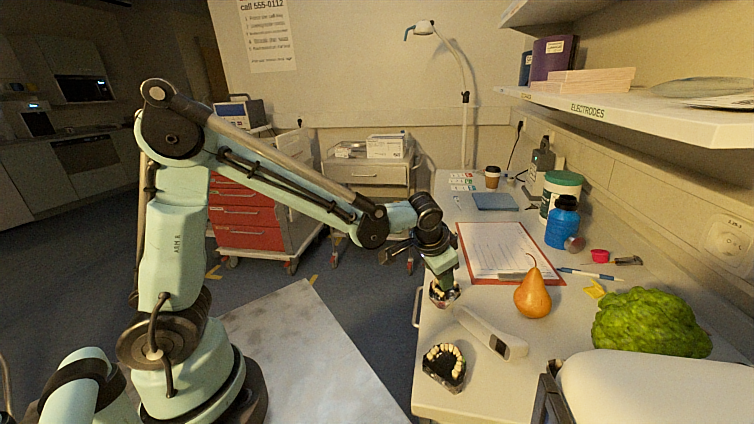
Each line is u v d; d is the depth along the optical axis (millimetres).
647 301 434
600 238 834
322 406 444
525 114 1621
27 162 3202
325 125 2297
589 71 624
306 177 307
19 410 1330
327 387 471
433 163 2303
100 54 4305
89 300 1993
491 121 2042
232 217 2011
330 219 370
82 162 3646
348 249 2440
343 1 1999
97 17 4275
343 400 451
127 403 189
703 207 509
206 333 369
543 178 1072
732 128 238
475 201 1099
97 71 3914
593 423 77
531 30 1201
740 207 450
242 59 2294
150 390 328
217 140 294
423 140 2250
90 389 146
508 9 1061
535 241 837
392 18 1979
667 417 72
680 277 605
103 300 1983
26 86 3502
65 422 126
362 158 1959
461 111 2057
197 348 355
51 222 3269
